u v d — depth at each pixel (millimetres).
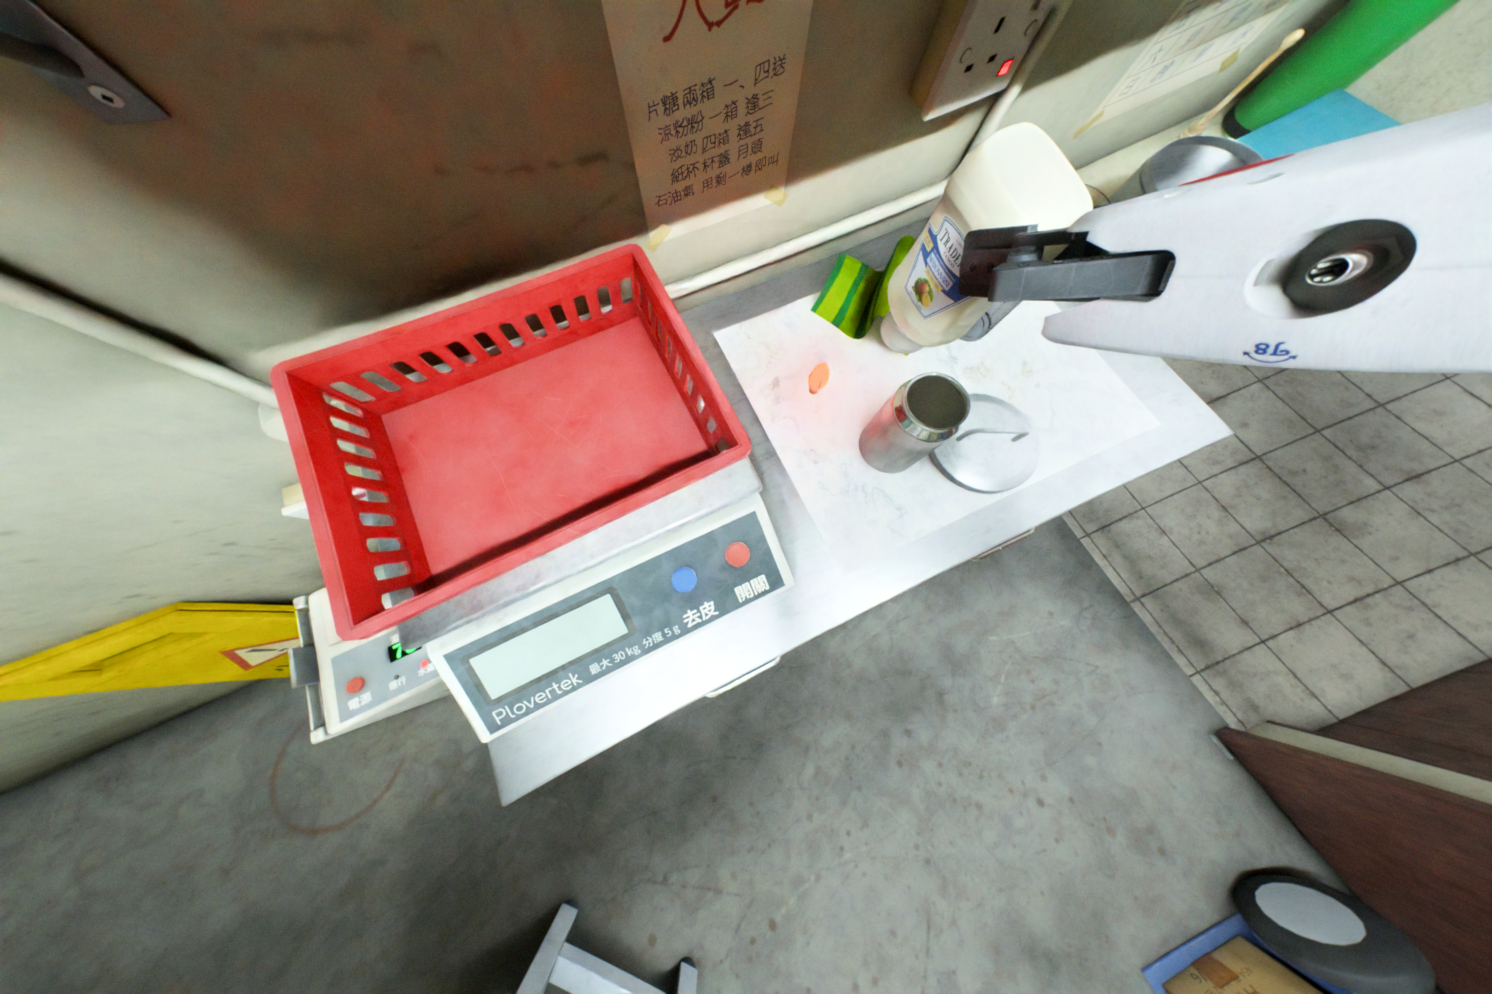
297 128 267
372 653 708
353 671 700
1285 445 1423
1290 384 1488
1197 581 1291
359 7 239
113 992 1019
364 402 362
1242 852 1109
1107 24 464
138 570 572
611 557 351
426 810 1092
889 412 392
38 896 1065
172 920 1046
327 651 710
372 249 335
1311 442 1427
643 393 388
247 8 230
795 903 1048
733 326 535
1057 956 1039
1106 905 1068
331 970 1017
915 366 522
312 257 326
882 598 439
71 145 250
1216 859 1102
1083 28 453
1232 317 130
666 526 355
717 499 363
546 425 377
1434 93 632
